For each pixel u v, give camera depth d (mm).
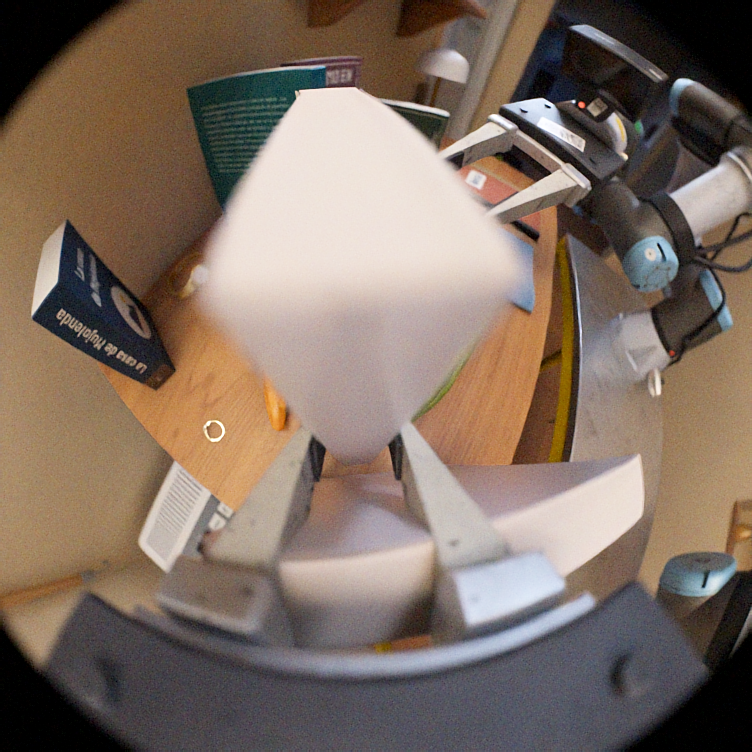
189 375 223
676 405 637
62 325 81
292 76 103
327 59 143
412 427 89
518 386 270
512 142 116
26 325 88
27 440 103
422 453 73
